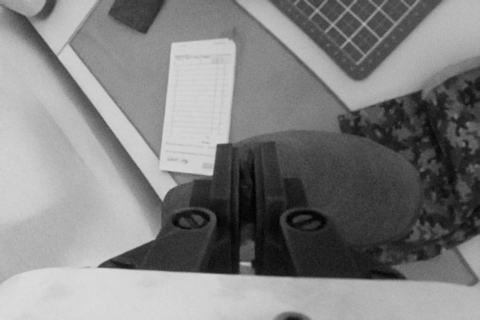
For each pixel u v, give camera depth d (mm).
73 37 663
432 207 292
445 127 262
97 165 584
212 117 479
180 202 158
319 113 389
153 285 67
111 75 605
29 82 646
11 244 382
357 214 141
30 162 492
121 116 592
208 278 66
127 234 506
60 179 504
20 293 75
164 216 163
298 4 397
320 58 386
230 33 451
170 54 530
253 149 117
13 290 77
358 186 134
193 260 81
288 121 416
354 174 134
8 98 570
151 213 580
